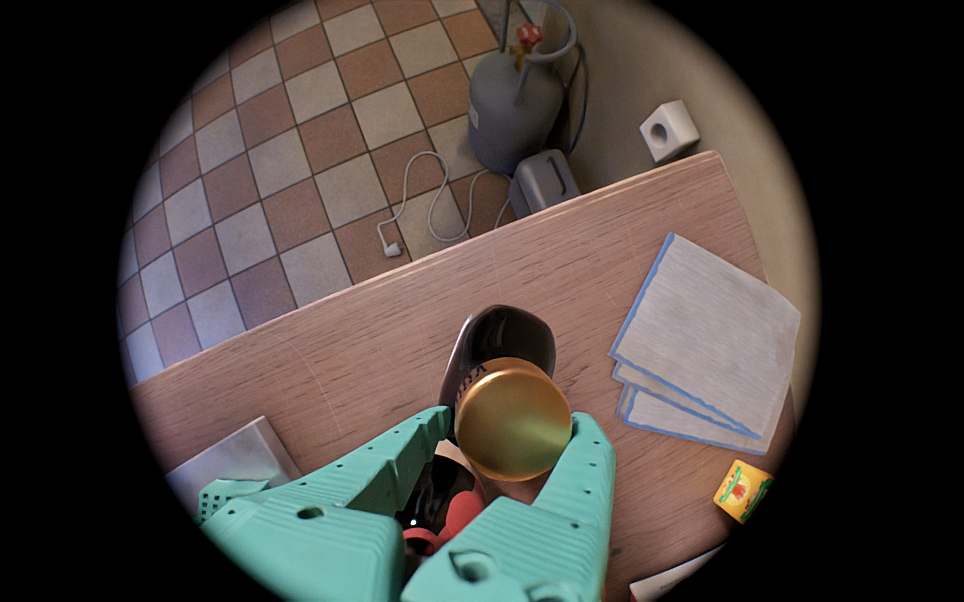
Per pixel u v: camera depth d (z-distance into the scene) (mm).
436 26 967
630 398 216
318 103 962
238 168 960
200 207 958
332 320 218
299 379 217
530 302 218
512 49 559
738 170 386
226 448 200
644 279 219
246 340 217
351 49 965
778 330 214
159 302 954
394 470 76
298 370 217
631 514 217
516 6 972
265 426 209
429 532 122
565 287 218
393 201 960
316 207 959
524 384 78
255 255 957
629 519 217
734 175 397
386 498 73
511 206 961
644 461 217
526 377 78
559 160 740
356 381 217
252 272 957
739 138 360
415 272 218
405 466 81
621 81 533
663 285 214
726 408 213
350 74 964
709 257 210
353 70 964
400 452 79
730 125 365
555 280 218
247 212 958
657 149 478
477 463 78
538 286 218
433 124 963
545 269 218
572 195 738
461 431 78
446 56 966
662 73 434
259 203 959
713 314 214
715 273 211
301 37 965
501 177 962
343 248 958
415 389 217
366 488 65
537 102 645
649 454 217
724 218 219
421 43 966
